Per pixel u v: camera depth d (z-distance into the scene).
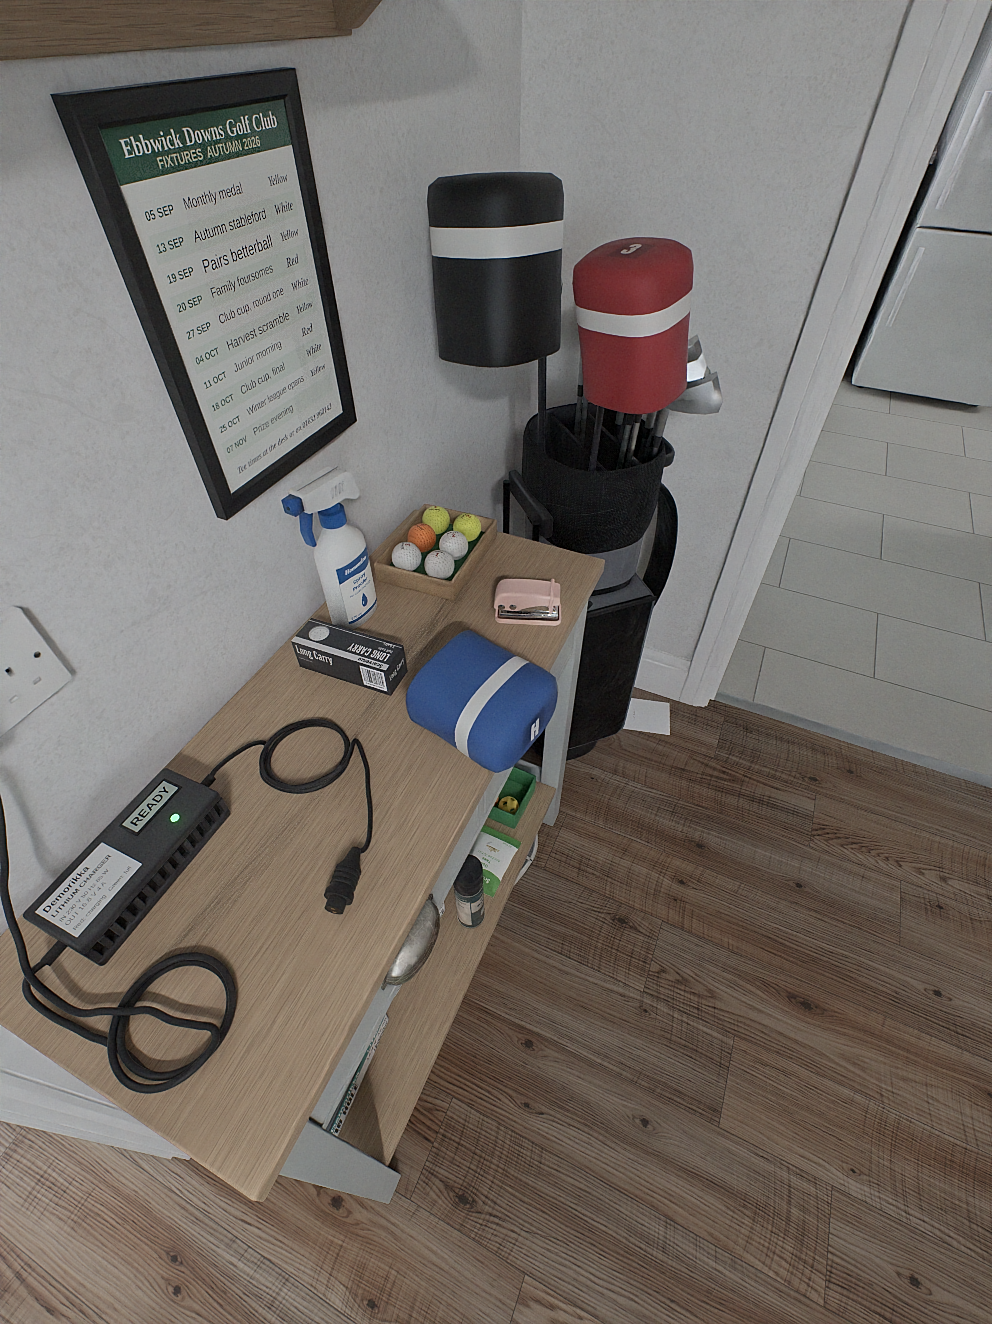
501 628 0.826
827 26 0.787
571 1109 1.080
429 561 0.855
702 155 0.923
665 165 0.949
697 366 0.870
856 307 0.961
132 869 0.551
